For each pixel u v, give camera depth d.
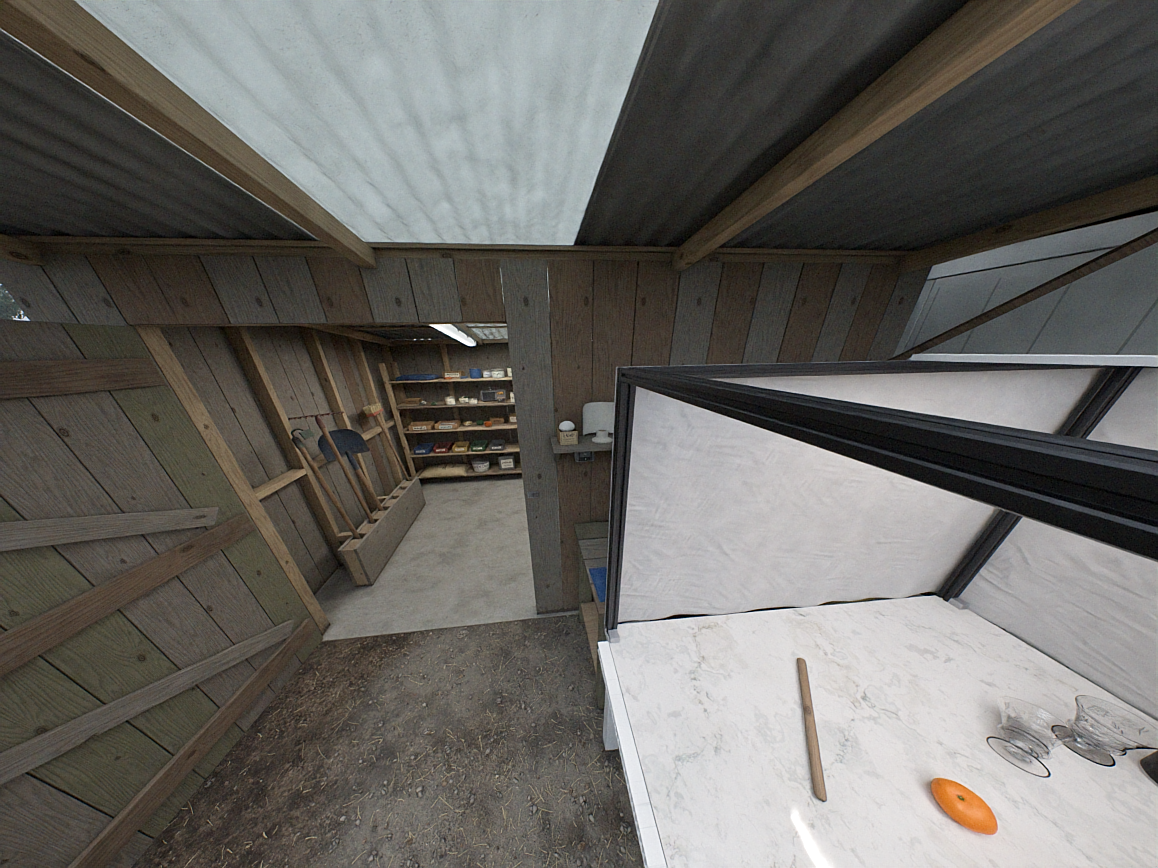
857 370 0.586
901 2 0.357
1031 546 0.811
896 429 0.132
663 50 0.412
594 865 0.905
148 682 0.948
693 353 1.190
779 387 0.623
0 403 0.712
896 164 0.659
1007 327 1.176
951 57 0.357
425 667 1.482
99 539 0.857
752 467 0.705
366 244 0.899
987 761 0.598
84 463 0.834
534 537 1.506
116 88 0.359
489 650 1.562
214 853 0.939
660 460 0.678
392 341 3.081
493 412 3.599
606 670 0.783
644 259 1.043
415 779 1.094
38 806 0.748
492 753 1.161
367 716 1.287
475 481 3.594
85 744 0.823
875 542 0.867
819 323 1.195
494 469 3.625
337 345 2.384
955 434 0.114
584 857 0.919
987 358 0.511
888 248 1.091
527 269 1.002
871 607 0.953
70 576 0.805
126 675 0.901
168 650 0.997
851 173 0.683
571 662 1.494
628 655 0.818
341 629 1.691
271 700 1.331
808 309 1.166
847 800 0.550
